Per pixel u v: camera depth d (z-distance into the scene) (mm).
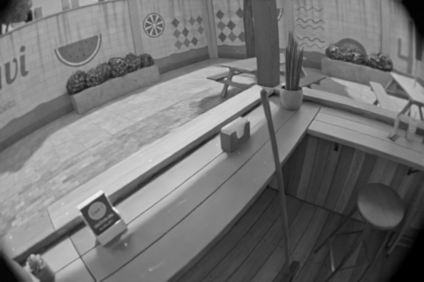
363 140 895
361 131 969
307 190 1710
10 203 1934
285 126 1114
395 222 622
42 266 391
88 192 732
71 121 4290
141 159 902
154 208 715
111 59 4875
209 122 1136
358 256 1122
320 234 1426
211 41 8124
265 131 1092
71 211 639
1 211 1768
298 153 1633
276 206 1794
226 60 7799
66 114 4820
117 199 772
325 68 5192
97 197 563
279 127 1112
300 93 1204
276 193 1933
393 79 2755
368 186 875
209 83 5273
